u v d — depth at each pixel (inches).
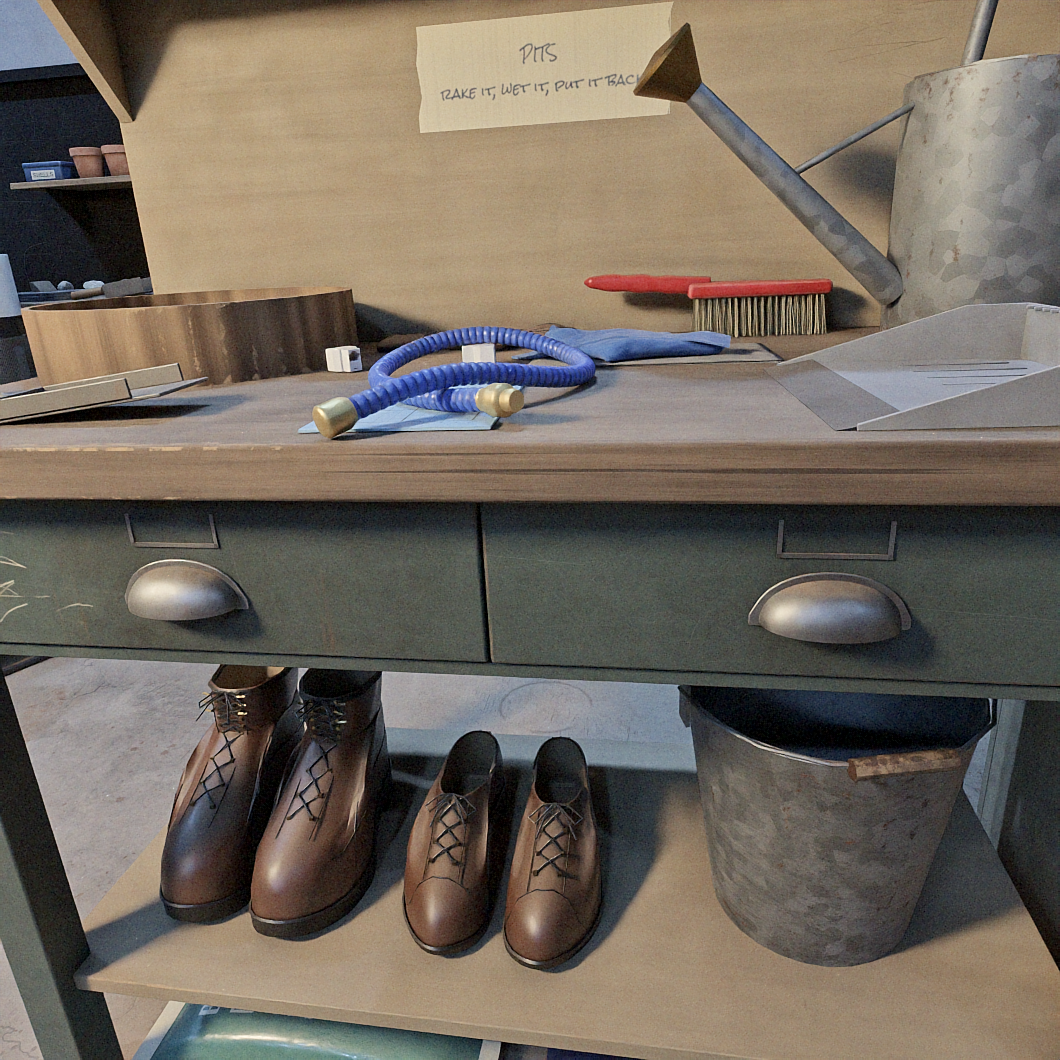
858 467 17.95
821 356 27.12
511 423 21.10
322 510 22.32
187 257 41.55
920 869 29.68
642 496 19.02
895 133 34.47
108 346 28.96
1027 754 39.61
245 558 23.28
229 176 39.75
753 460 18.29
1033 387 17.81
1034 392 17.84
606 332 31.49
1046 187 27.23
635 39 34.83
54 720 66.91
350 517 22.25
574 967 31.72
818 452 17.98
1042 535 19.34
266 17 36.96
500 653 22.98
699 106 28.75
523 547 21.71
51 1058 33.34
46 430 23.19
